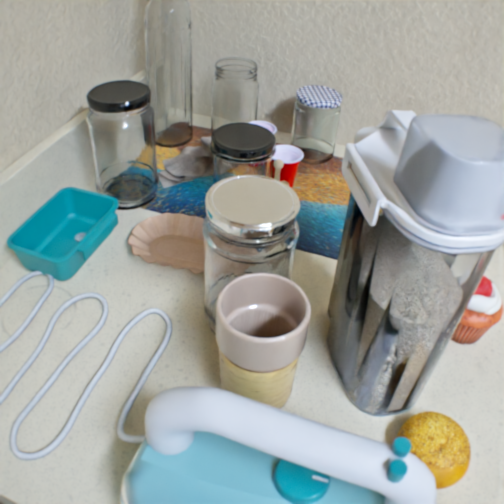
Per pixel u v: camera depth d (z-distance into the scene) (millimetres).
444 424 435
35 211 636
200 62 874
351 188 404
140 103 607
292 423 310
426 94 781
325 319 572
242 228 426
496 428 472
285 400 474
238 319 467
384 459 297
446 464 409
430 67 752
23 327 523
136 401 474
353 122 854
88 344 521
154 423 338
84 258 573
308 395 494
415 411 485
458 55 725
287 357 412
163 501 346
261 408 317
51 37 593
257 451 365
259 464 357
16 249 559
